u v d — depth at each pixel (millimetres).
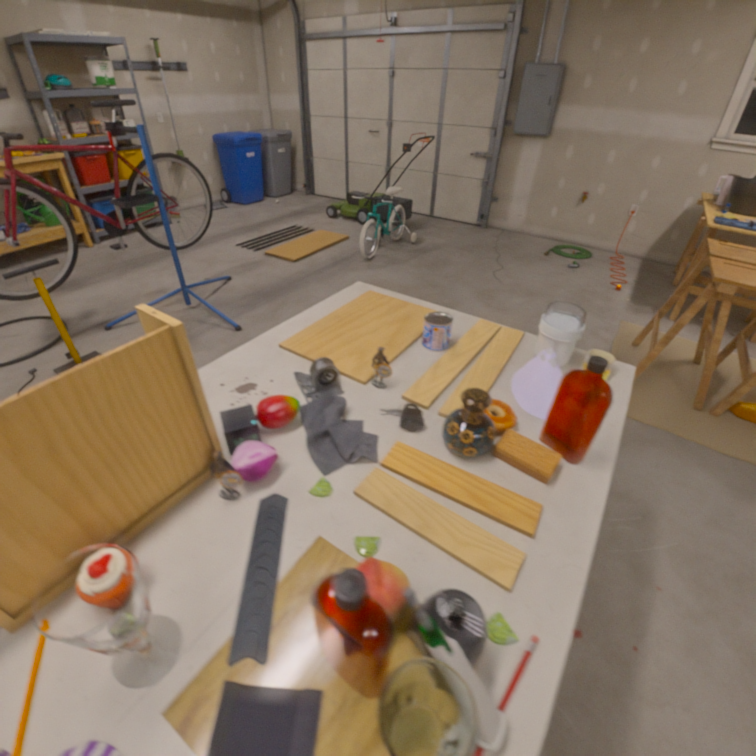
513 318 2882
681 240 3771
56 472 464
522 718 423
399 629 496
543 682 452
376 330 1088
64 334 2158
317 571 555
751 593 1292
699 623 1218
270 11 4954
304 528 613
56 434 450
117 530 568
